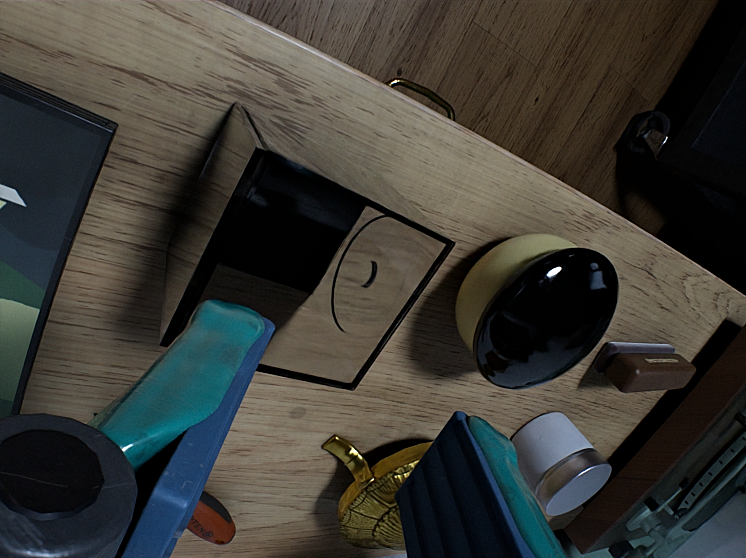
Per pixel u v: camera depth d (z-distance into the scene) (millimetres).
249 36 171
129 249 197
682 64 1035
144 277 206
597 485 373
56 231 169
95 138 157
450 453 79
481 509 64
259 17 692
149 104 171
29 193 158
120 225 190
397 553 450
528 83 919
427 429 348
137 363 228
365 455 338
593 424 452
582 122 1019
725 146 953
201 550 333
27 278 173
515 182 254
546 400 390
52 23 144
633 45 958
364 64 788
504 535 58
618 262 326
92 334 211
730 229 1183
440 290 276
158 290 212
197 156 188
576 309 232
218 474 293
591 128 1037
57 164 157
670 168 944
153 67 165
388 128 211
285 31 716
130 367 228
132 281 205
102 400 232
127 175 181
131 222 192
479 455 73
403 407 323
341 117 201
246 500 318
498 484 67
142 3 152
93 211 183
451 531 67
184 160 187
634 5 905
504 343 232
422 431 347
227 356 60
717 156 960
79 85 158
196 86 174
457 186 241
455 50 830
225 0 662
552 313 227
